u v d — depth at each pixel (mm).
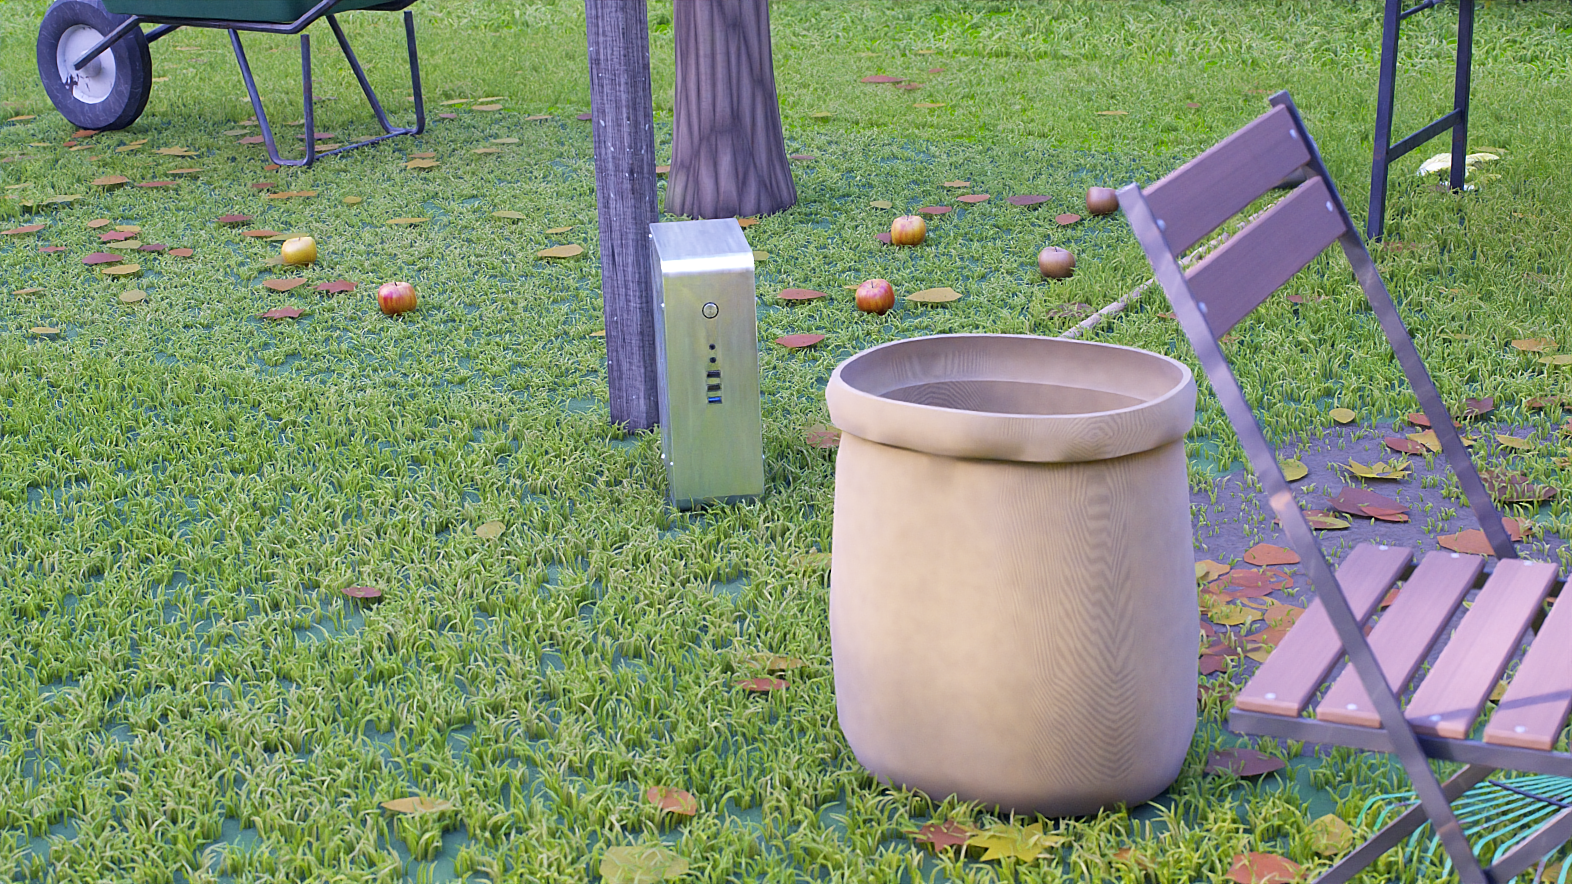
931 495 2815
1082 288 5074
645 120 4213
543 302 5175
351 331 5049
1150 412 2758
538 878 2771
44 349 4920
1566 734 3054
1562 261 5180
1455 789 2392
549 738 3112
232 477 4147
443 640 3423
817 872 2788
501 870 2802
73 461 4320
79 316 5255
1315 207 2255
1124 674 2808
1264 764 2978
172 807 2967
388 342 4948
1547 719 1977
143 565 3818
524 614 3553
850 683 2957
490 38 8433
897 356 3046
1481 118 6446
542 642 3460
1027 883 2722
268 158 6749
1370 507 3813
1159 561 2816
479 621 3547
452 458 4210
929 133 6668
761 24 5797
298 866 2821
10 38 8775
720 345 3852
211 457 4285
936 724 2875
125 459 4259
